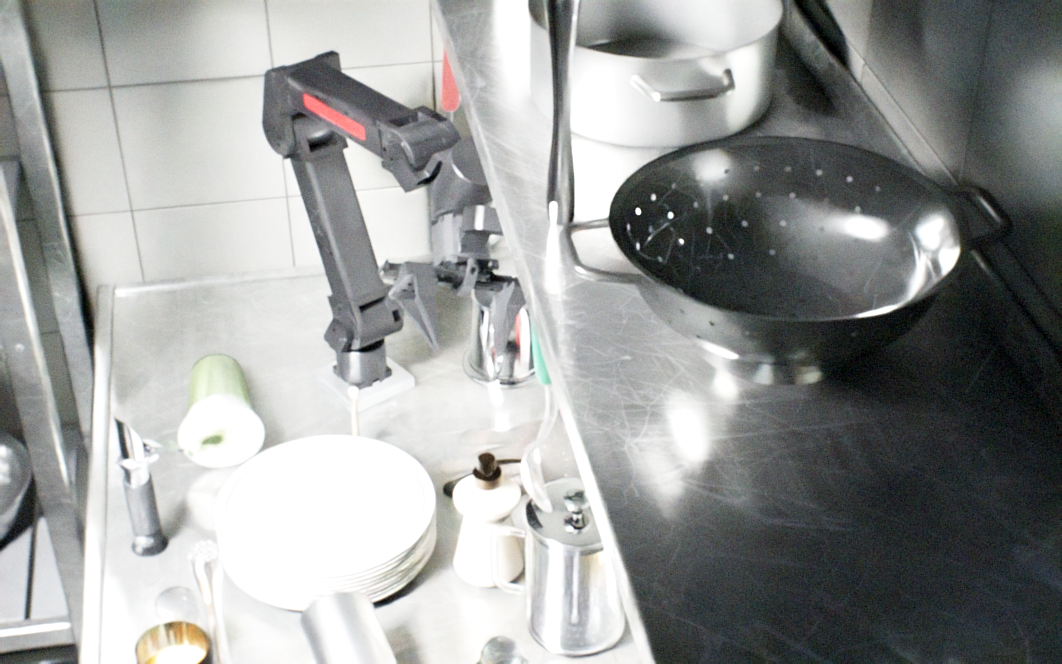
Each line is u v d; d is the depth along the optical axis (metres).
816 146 1.186
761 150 1.190
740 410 1.086
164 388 2.123
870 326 1.029
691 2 1.494
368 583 1.775
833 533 0.991
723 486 1.025
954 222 1.106
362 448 1.921
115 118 2.171
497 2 1.598
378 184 2.302
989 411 1.087
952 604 0.943
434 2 1.614
